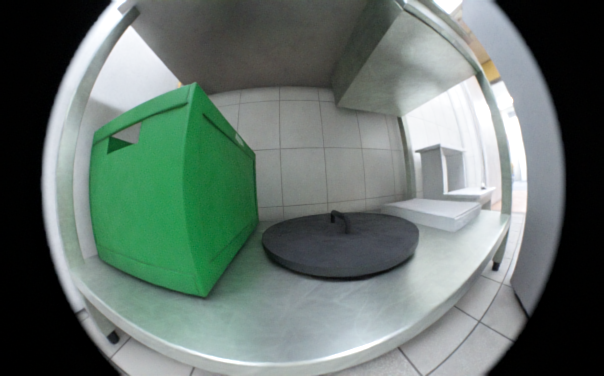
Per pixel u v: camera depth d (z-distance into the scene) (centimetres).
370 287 13.9
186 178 11.9
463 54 14.3
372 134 68.6
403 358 10.1
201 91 13.1
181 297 10.4
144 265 9.8
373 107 56.3
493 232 12.8
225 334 7.4
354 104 55.0
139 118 10.2
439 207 31.1
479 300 11.5
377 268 15.3
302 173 63.3
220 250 18.3
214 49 32.0
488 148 66.1
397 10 12.4
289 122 63.1
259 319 10.0
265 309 11.6
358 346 6.4
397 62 27.4
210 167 17.9
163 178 11.1
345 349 6.3
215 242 17.2
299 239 27.4
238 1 17.0
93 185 8.1
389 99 48.0
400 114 59.7
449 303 7.5
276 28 29.5
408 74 31.1
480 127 65.7
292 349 6.8
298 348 6.9
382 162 68.9
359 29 26.9
